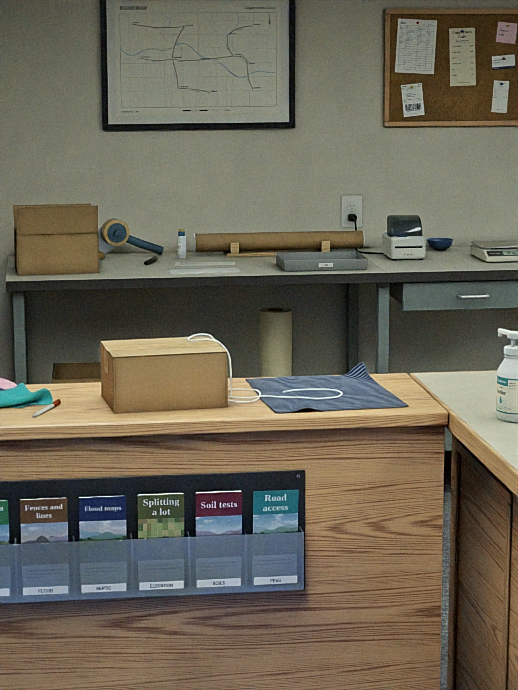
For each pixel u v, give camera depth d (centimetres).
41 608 351.6
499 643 355.5
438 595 362.6
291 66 634.4
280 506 348.7
